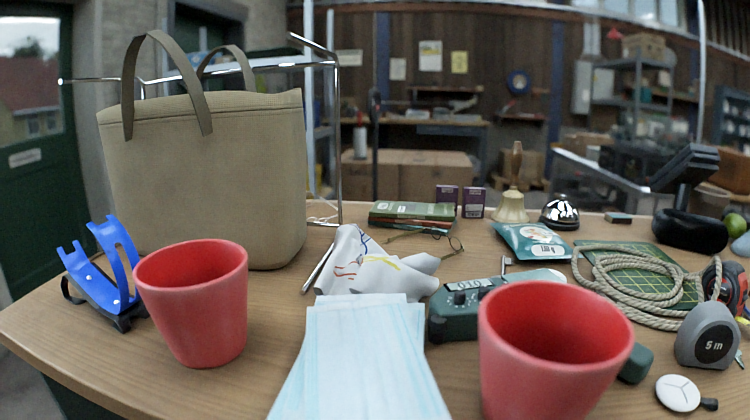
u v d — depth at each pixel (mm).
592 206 2835
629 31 4150
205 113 410
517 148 649
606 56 4375
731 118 4119
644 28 4074
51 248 1852
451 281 461
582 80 4422
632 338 183
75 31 1769
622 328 203
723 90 3851
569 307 252
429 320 360
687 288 390
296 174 468
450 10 4561
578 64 4362
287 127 434
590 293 240
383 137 5320
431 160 2961
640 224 662
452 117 4757
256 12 4012
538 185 4536
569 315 252
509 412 203
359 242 471
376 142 2110
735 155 1538
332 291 422
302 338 346
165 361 295
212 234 469
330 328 318
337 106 545
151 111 429
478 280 387
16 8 1226
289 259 497
